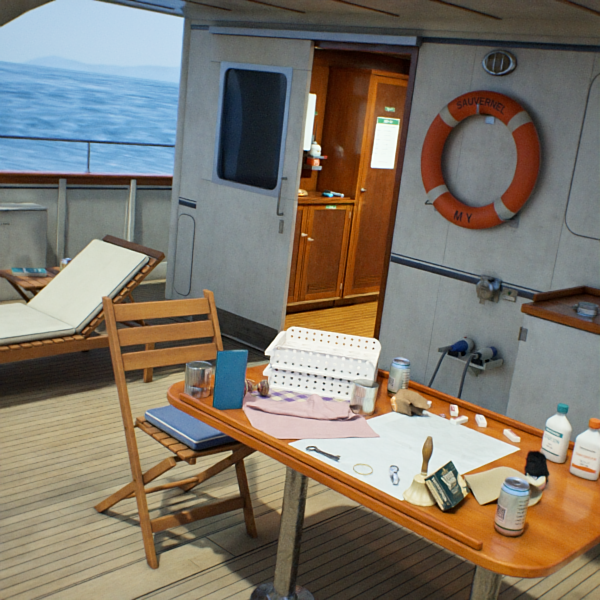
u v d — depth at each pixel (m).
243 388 2.420
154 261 4.570
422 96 4.451
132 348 5.252
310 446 2.216
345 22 4.725
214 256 5.683
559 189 3.992
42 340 4.187
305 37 4.879
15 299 6.004
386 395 2.699
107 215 6.618
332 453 2.199
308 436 2.281
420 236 4.570
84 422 4.056
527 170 3.981
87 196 6.443
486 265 4.313
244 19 5.266
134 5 5.838
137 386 4.616
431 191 4.355
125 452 3.787
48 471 3.521
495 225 4.182
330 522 3.385
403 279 4.685
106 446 3.825
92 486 3.439
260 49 5.151
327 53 6.633
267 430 2.290
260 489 3.593
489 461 2.273
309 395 2.608
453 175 4.381
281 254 5.247
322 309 6.822
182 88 5.737
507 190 4.074
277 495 3.558
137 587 2.792
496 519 1.881
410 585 3.005
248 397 2.492
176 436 2.825
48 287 4.661
